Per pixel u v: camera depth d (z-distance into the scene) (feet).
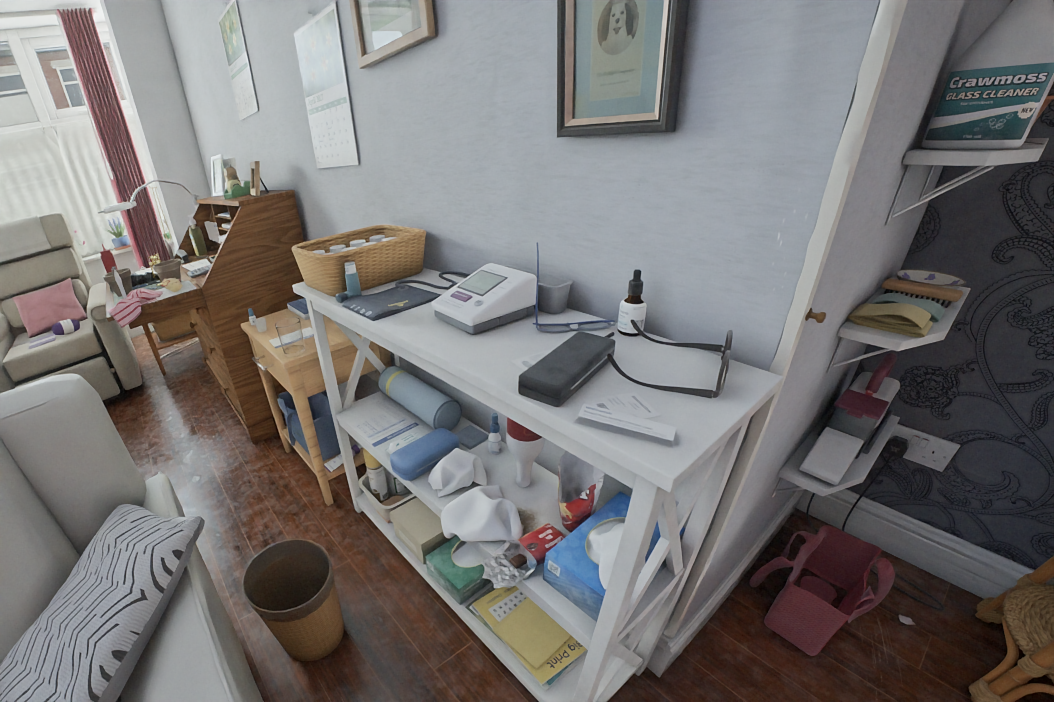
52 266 8.215
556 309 2.563
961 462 3.047
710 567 2.639
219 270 5.397
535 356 2.166
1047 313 2.424
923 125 1.800
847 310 2.207
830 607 2.816
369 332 3.074
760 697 2.878
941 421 3.081
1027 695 2.518
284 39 4.366
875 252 2.130
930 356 3.015
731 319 1.927
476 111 2.710
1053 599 2.516
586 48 1.931
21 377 7.212
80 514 2.465
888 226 2.107
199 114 8.313
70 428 2.277
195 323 7.570
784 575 3.664
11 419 2.118
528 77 2.300
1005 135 1.540
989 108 1.542
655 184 1.983
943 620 3.051
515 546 2.779
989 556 3.035
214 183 7.262
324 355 4.111
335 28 3.523
